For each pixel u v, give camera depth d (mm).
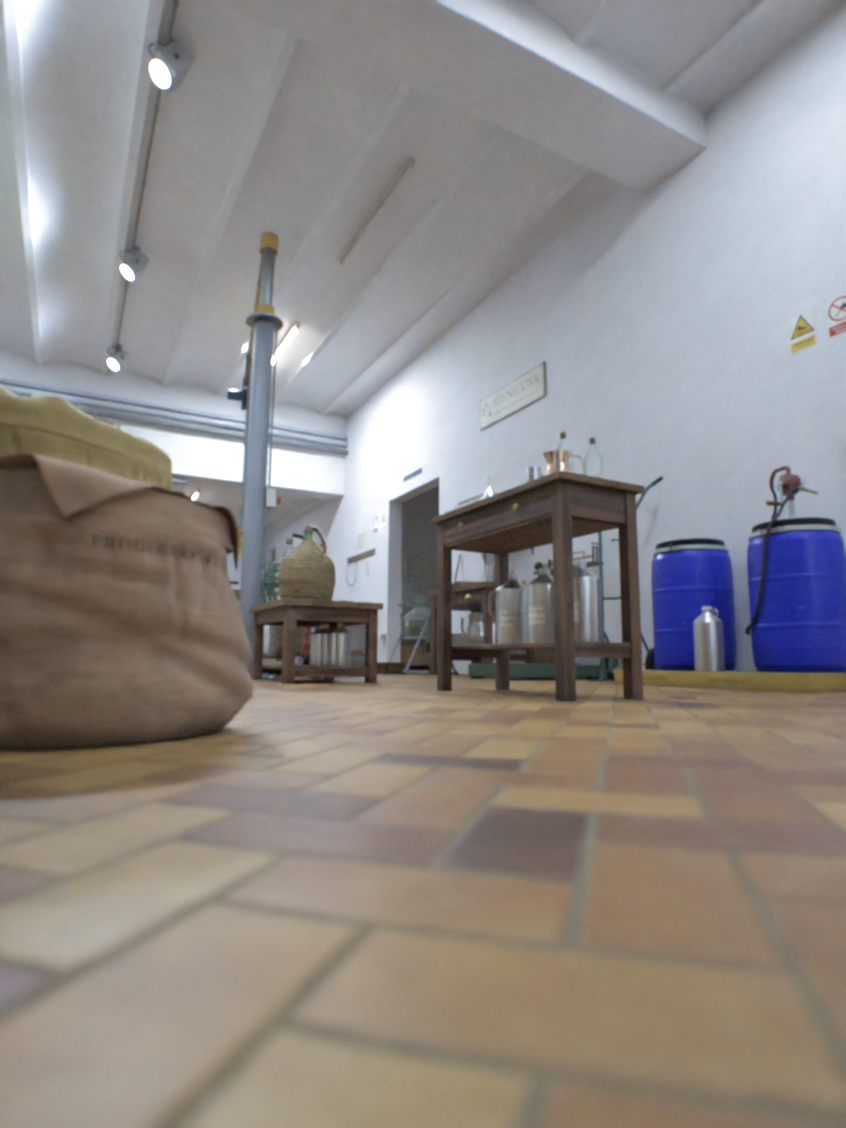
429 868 473
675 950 331
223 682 1262
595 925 365
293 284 6937
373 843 532
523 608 2999
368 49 3848
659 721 1618
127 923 360
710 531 4363
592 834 567
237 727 1417
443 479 7681
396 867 472
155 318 7715
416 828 583
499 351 6816
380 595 9015
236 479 9745
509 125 4426
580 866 478
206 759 958
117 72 4334
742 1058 237
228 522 1354
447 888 428
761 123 4183
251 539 4907
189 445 9476
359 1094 218
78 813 611
